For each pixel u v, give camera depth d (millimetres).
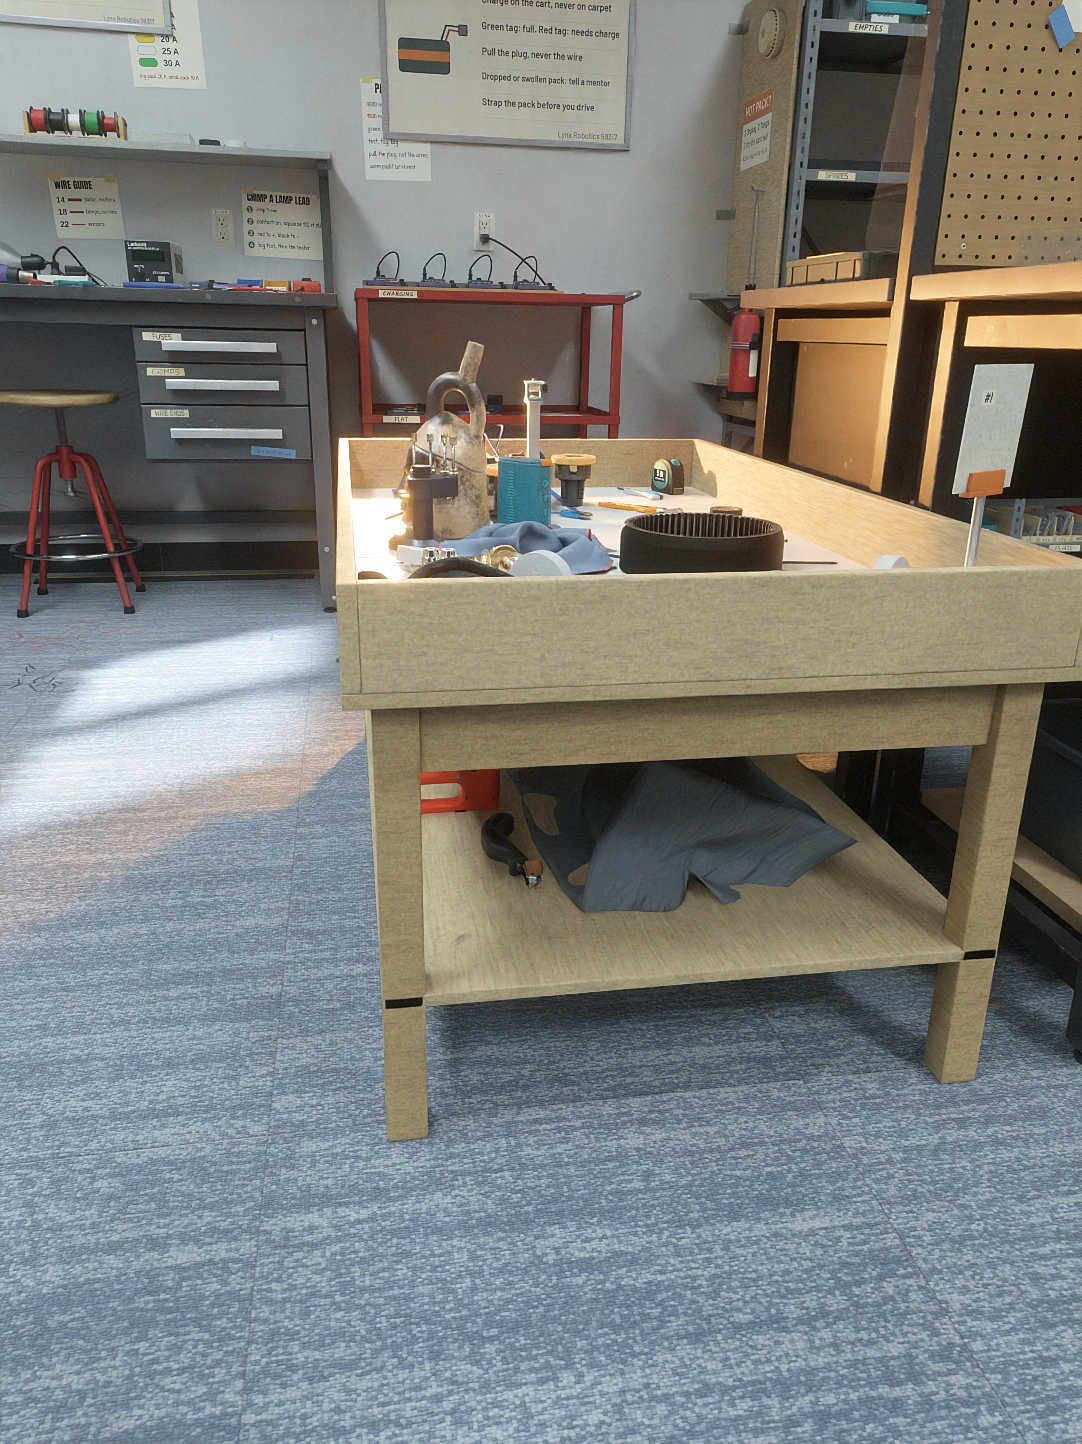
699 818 1335
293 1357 933
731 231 3762
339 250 3595
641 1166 1148
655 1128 1203
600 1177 1132
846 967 1202
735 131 3684
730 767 1607
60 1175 1125
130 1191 1105
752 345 3485
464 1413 888
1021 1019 1409
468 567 1122
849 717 1112
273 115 3436
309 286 3092
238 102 3409
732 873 1370
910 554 1399
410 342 3727
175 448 3096
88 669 2744
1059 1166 1163
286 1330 957
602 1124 1207
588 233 3710
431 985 1137
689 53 3582
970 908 1205
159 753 2220
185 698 2547
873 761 1899
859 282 1701
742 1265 1031
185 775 2114
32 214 3414
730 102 3652
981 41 1474
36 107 3325
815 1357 942
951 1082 1285
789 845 1357
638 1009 1411
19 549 3731
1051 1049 1352
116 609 3318
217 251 3535
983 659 1072
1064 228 1577
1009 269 1323
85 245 3466
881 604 1033
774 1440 872
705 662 1022
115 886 1696
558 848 1439
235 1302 983
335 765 2175
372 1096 1244
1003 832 1177
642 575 993
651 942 1224
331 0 3363
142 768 2144
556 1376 920
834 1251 1049
